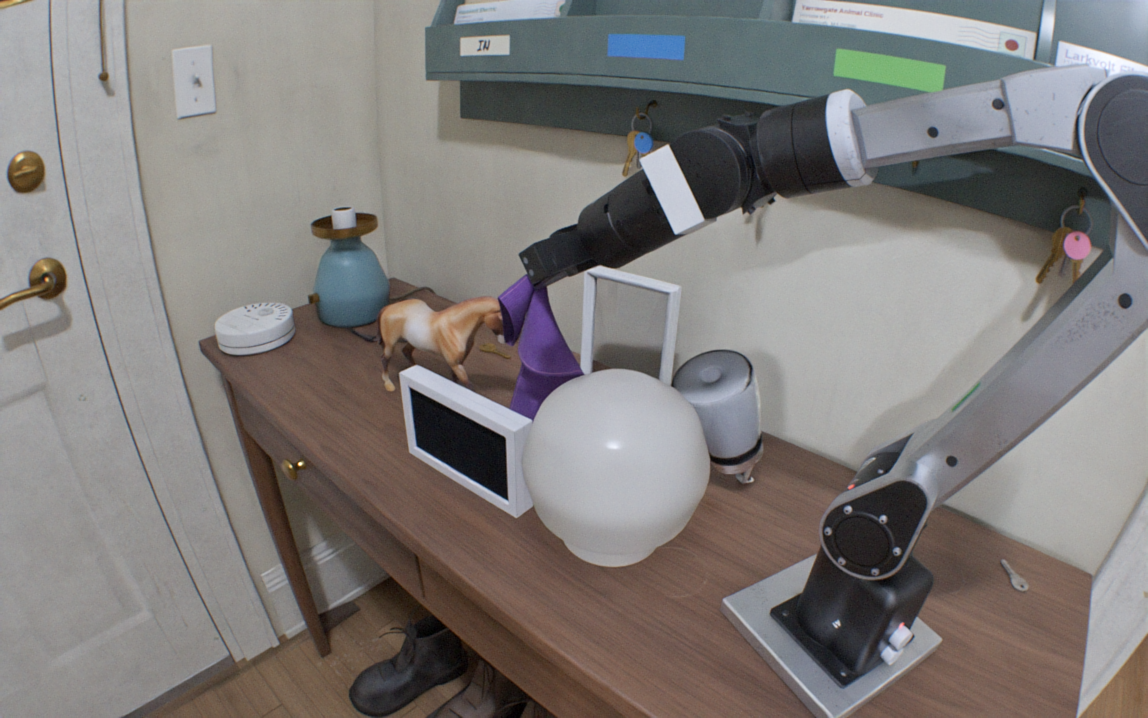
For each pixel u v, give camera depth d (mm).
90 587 902
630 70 623
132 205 774
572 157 818
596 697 484
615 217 438
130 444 910
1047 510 555
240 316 891
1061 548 553
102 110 684
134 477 931
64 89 633
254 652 1243
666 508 467
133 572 970
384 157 1108
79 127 666
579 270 478
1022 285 509
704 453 502
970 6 433
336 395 768
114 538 923
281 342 884
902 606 378
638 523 464
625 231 438
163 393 923
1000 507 592
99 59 647
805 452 701
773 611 466
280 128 943
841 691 401
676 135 691
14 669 776
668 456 462
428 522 572
